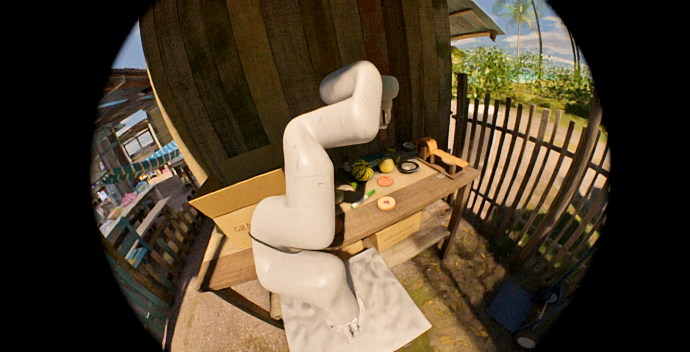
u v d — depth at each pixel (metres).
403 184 0.755
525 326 0.473
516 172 0.854
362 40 0.769
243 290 1.147
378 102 0.301
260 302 1.058
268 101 0.748
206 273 0.473
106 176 0.679
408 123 1.109
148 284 0.788
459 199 0.825
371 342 0.327
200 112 0.638
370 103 0.270
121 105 1.388
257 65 0.657
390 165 0.821
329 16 0.662
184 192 3.055
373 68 0.306
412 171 0.792
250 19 0.549
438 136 1.275
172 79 0.516
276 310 0.715
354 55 0.793
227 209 0.481
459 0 0.911
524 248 0.865
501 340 0.532
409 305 0.395
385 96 0.480
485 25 1.123
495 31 1.139
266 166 0.717
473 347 0.574
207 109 0.648
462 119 1.168
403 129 1.115
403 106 1.036
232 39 0.560
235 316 0.944
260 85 0.701
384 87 0.457
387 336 0.334
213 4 0.445
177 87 0.542
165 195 3.251
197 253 1.539
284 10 0.582
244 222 0.536
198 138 0.680
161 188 3.810
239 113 0.717
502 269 0.916
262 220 0.257
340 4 0.647
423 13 0.789
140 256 0.943
